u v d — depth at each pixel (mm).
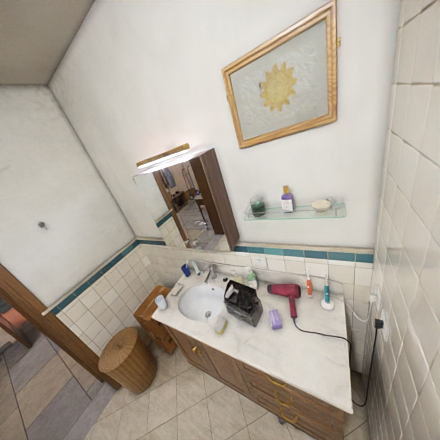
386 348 725
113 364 1589
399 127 537
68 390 2102
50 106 1505
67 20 989
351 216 868
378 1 531
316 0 586
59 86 1429
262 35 693
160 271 2294
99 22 990
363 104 655
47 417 1925
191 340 1363
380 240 773
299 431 1263
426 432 423
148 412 1656
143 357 1784
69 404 1962
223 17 722
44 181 1463
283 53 685
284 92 744
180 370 1868
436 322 371
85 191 1707
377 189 763
